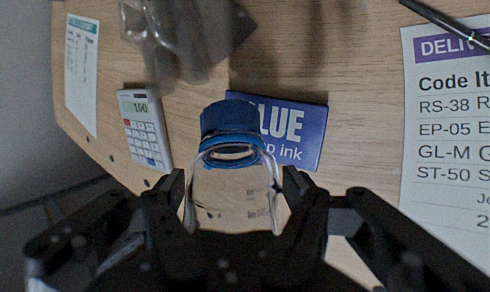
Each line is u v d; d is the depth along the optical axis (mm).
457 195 75
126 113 340
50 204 542
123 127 372
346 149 146
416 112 112
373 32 149
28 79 655
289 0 207
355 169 135
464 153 80
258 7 230
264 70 217
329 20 178
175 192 97
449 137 90
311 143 158
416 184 96
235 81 238
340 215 55
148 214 61
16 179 526
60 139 696
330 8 179
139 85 349
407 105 118
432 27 113
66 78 575
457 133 86
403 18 132
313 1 191
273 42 214
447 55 102
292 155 167
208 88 261
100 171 789
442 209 78
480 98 80
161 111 303
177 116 288
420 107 110
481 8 88
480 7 88
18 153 561
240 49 239
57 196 592
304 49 192
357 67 155
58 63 632
